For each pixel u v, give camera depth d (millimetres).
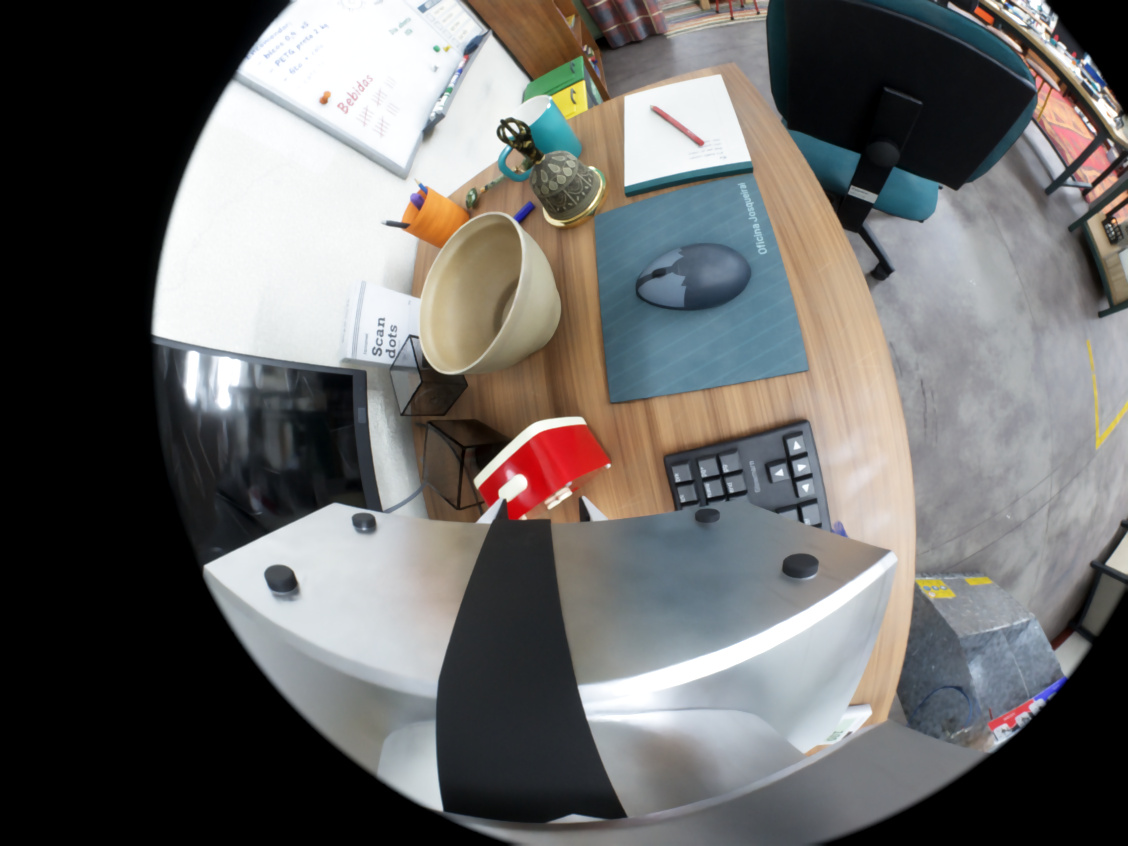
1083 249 486
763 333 264
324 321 270
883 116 288
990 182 749
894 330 860
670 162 310
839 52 232
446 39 449
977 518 643
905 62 186
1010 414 661
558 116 291
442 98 448
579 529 59
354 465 181
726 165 290
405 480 363
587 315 317
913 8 103
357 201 325
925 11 96
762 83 1128
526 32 764
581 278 326
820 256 261
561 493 238
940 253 828
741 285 262
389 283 411
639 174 318
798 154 279
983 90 135
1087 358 478
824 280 257
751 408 260
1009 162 696
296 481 112
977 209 776
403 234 446
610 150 348
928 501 734
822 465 236
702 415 271
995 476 647
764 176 286
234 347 102
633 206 319
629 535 57
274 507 78
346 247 312
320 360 258
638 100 343
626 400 289
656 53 1367
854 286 249
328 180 249
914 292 850
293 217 192
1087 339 483
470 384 354
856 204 521
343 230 302
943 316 807
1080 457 431
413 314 359
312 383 156
